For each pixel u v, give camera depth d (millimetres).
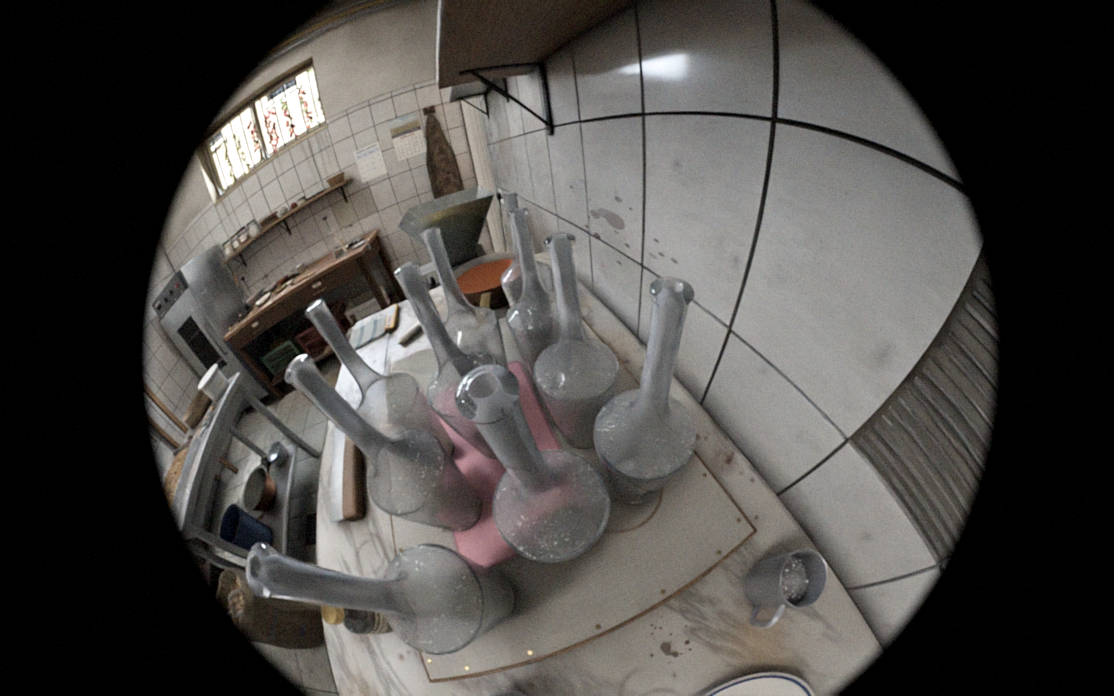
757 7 72
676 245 353
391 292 2374
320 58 702
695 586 233
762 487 303
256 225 1196
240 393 764
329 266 1416
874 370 147
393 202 1872
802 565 180
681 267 363
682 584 223
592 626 202
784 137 146
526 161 766
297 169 1216
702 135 223
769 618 177
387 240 2051
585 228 596
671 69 197
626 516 291
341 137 1280
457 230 896
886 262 113
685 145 252
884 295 123
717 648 170
